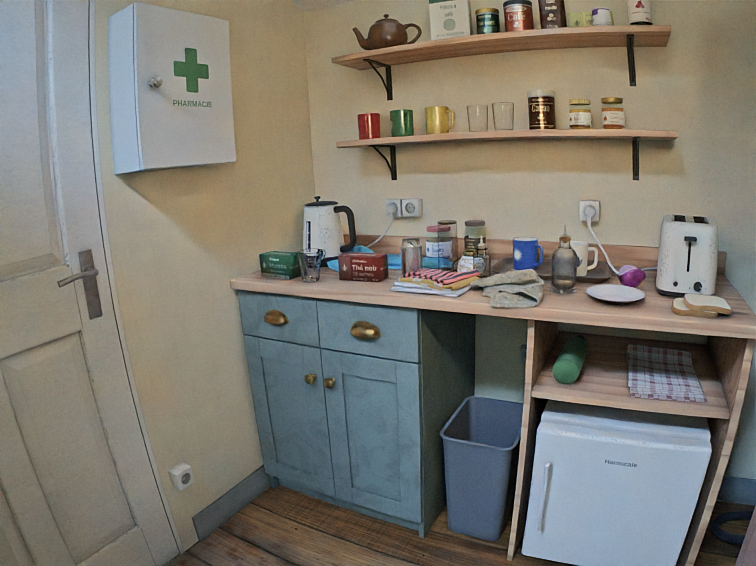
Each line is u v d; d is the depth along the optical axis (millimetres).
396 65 1675
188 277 1437
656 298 1098
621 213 1423
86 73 1051
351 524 1584
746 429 1327
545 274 1316
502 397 1780
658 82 1260
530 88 1469
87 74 1054
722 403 996
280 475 1730
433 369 1418
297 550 1460
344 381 1472
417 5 1575
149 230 1296
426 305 1241
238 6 1486
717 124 1197
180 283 1411
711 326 900
